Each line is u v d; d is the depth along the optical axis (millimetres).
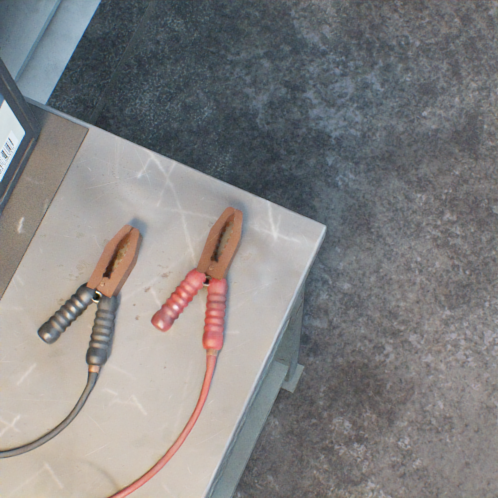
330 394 1815
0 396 963
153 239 998
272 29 1995
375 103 1951
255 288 984
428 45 1979
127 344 973
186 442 948
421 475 1776
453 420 1799
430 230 1886
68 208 1008
